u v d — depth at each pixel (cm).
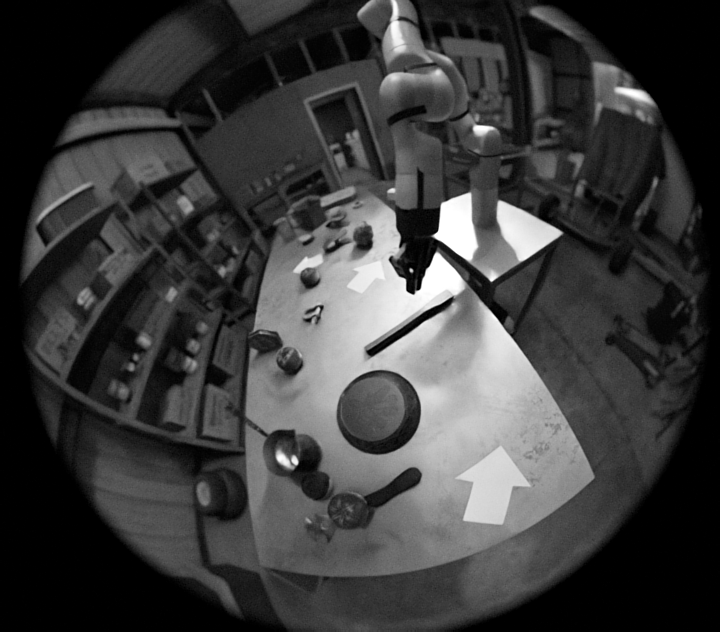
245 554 48.5
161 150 154.3
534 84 213.0
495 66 202.1
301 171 274.6
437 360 37.1
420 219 26.6
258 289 245.9
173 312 99.8
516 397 26.7
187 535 43.8
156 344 78.9
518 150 109.2
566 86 179.4
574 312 95.2
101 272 51.6
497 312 89.7
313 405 38.6
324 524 21.0
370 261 64.8
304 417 37.2
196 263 148.5
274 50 148.8
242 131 229.3
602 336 75.5
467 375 33.0
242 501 74.3
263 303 70.1
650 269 65.8
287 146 274.1
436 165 22.4
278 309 64.4
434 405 31.6
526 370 28.8
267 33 122.8
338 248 77.1
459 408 29.6
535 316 107.5
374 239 73.1
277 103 215.8
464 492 19.9
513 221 55.9
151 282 132.7
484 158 40.6
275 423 37.7
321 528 20.1
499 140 36.8
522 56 87.3
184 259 188.8
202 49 89.5
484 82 232.9
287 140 266.6
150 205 140.4
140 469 52.3
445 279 49.8
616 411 46.5
